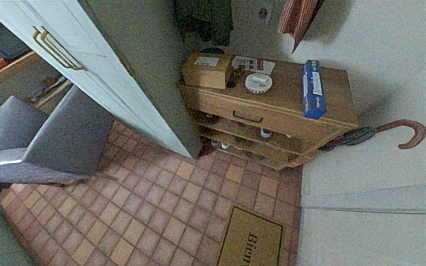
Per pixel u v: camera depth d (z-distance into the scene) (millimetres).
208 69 500
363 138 435
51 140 748
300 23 381
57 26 349
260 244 883
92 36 323
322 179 852
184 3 407
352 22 434
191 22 507
